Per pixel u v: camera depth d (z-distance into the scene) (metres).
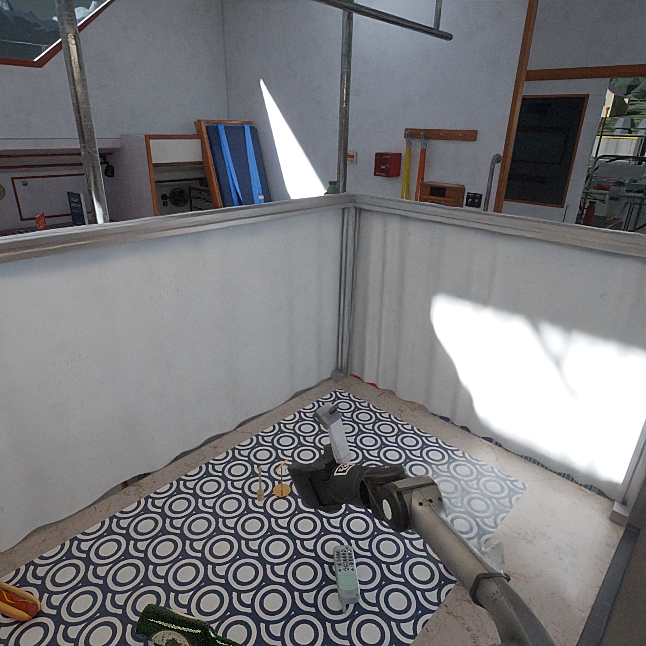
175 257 1.198
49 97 3.086
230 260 1.336
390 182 3.180
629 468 1.179
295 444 1.464
